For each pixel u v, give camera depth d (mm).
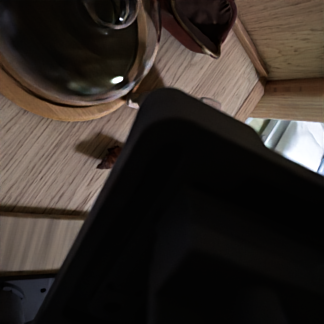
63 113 311
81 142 342
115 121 362
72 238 344
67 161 338
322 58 398
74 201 352
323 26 356
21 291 307
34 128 311
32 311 323
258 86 500
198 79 424
